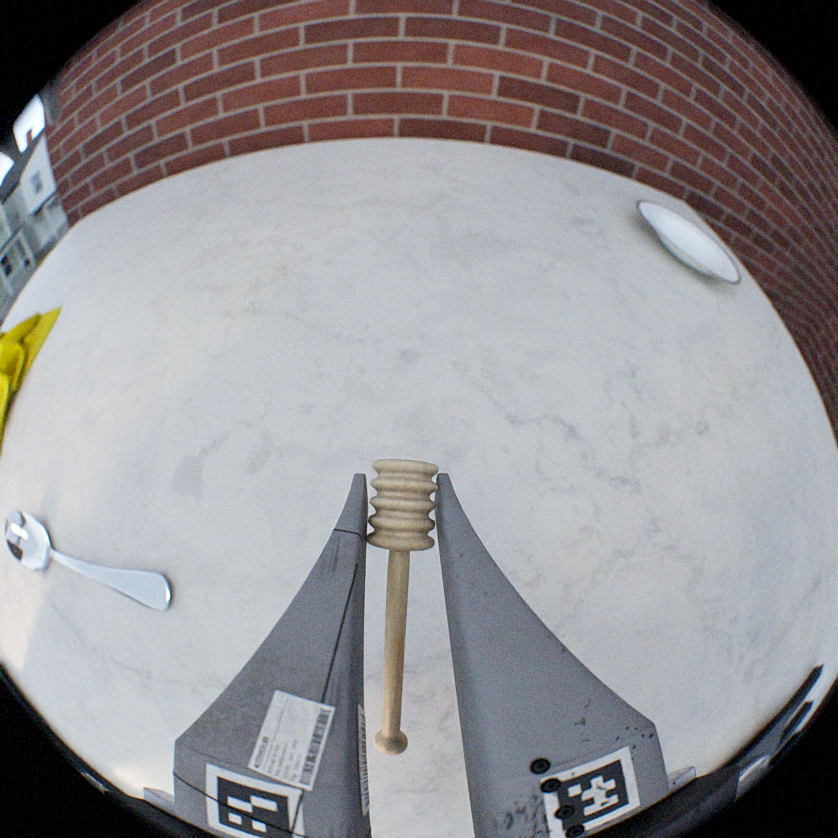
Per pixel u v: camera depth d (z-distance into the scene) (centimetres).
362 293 29.1
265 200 39.4
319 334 26.4
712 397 26.3
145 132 41.0
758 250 70.6
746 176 48.7
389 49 39.8
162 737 9.1
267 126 52.3
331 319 27.3
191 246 33.7
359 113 53.6
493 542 19.2
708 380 27.4
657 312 31.8
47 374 22.8
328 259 31.6
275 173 45.3
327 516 19.4
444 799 10.0
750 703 9.6
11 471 15.8
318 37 34.5
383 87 48.3
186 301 28.3
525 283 31.3
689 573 17.8
